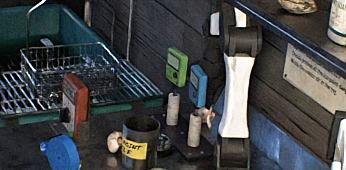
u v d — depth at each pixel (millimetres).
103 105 2619
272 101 2420
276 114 2409
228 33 1968
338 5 1707
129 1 3246
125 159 2149
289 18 1849
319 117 2225
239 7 1921
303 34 1764
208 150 2259
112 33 2675
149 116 2413
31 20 3389
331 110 2170
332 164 1609
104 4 3477
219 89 2373
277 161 2237
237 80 1994
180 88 2939
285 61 2333
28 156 2173
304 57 2250
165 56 3017
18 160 2151
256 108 2313
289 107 2346
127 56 3272
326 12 1908
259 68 2463
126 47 3323
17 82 2778
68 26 3360
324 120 2207
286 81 2345
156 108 2492
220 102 2478
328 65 1647
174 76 2298
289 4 1868
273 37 2378
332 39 1739
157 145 2153
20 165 2129
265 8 1898
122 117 2420
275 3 1936
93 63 2882
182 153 2236
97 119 2396
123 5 3303
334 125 1569
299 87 2286
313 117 2249
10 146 2213
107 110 2612
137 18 3197
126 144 2127
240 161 2075
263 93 2459
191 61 2841
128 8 3262
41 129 2313
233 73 1991
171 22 2943
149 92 2700
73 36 3321
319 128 2230
